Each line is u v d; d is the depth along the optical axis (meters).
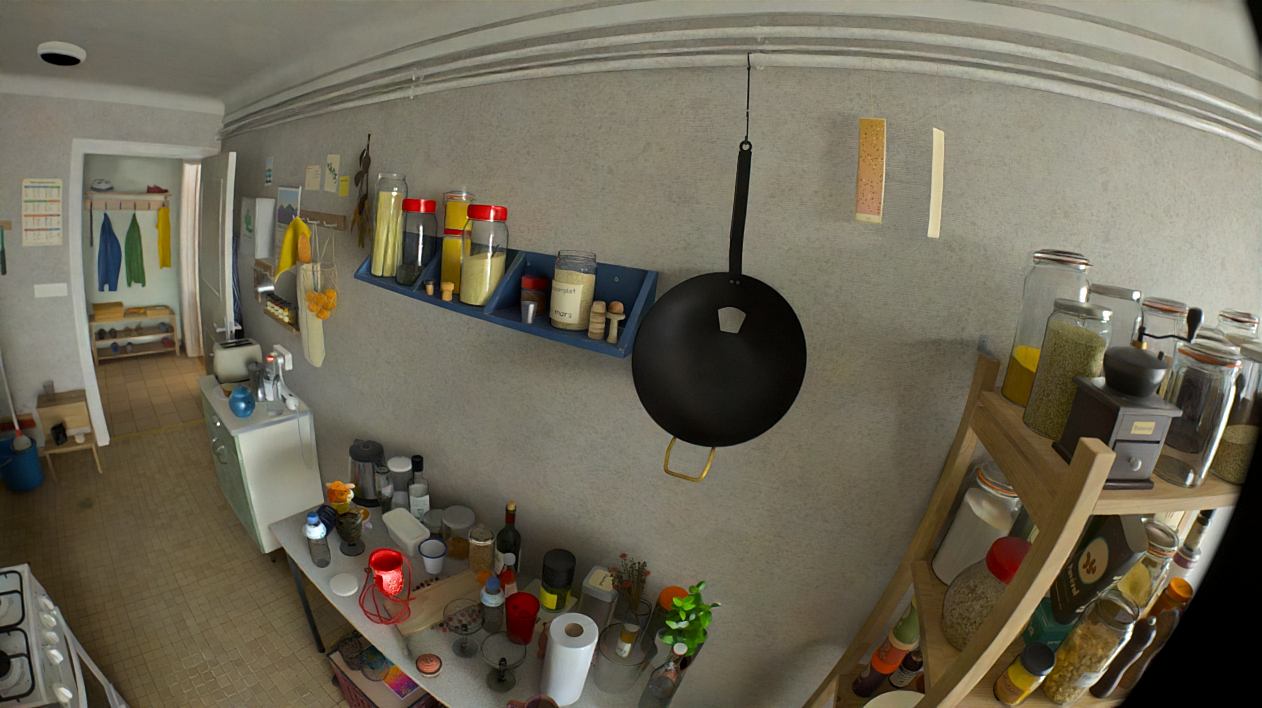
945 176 0.573
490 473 1.168
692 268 0.853
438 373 1.269
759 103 0.768
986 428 0.427
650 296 0.868
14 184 1.332
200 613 1.072
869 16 0.629
